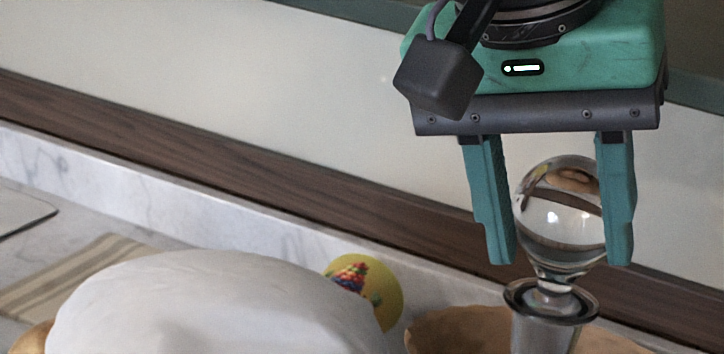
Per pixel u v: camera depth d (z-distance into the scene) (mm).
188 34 1167
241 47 1142
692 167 969
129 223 1239
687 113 954
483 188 565
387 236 1116
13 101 1290
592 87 501
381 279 1027
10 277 1103
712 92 674
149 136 1213
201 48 1165
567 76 501
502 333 1005
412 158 1095
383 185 1115
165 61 1193
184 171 1207
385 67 1074
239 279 786
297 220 1145
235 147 1165
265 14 1115
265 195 1168
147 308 757
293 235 1140
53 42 1257
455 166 1076
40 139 1261
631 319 1024
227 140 1176
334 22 1082
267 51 1129
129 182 1218
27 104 1281
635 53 485
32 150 1270
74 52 1247
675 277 1004
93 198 1252
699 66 689
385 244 1145
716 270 991
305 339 770
